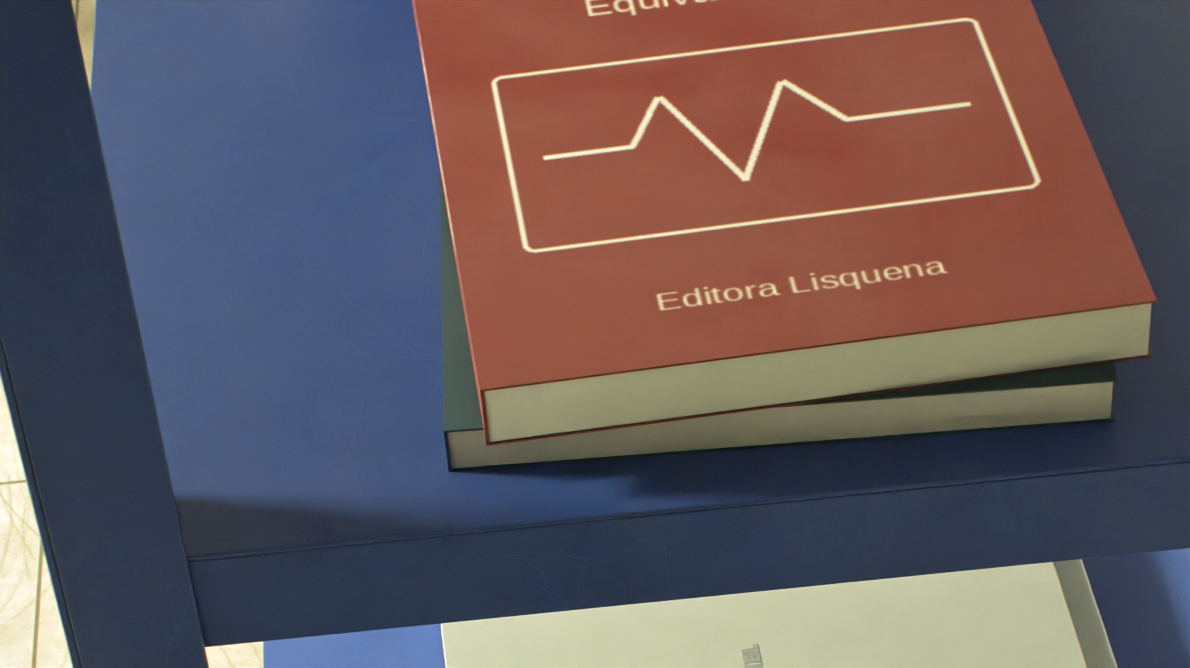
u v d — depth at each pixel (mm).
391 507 710
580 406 702
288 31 848
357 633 1174
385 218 787
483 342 706
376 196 794
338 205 792
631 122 763
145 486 683
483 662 1123
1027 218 728
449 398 717
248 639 721
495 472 717
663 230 732
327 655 1166
